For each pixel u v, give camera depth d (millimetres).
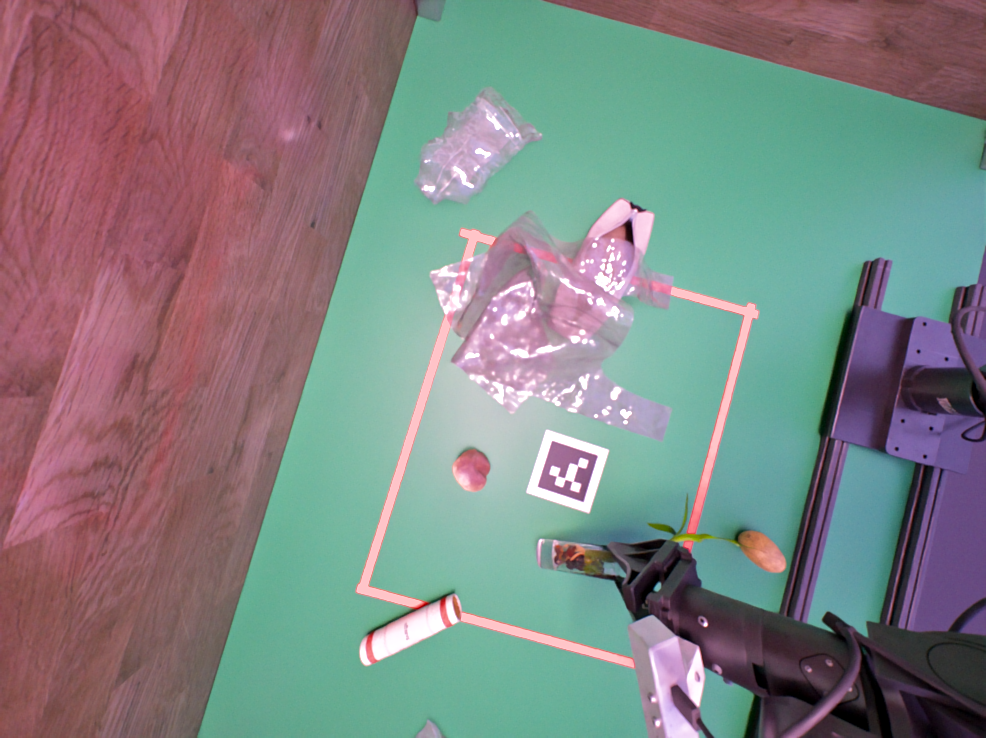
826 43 420
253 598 428
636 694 424
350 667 424
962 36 379
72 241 179
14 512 186
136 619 284
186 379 268
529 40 458
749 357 441
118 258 201
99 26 166
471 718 422
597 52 458
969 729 145
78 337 192
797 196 450
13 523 187
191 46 207
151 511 270
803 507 434
